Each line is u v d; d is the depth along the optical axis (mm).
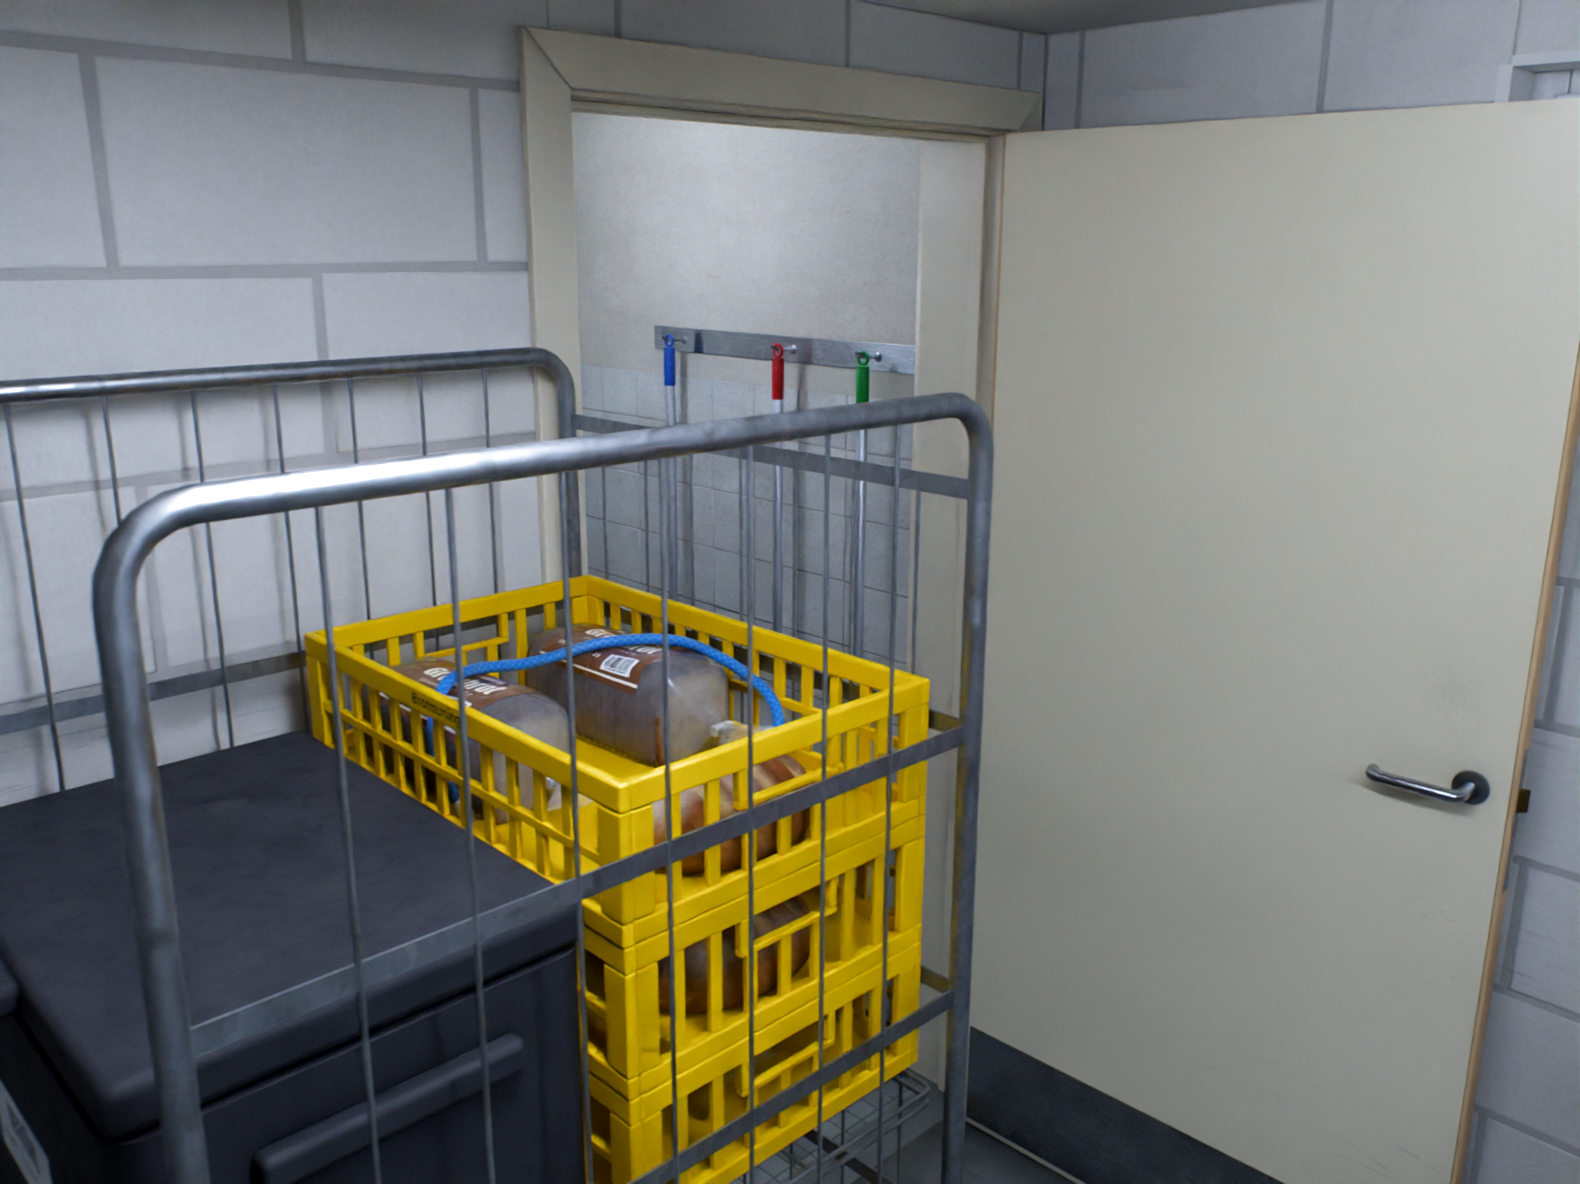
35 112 1313
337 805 1289
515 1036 1070
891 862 3064
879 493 2890
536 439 1786
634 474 3528
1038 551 2413
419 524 1694
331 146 1525
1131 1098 2487
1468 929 1988
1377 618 2001
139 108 1377
